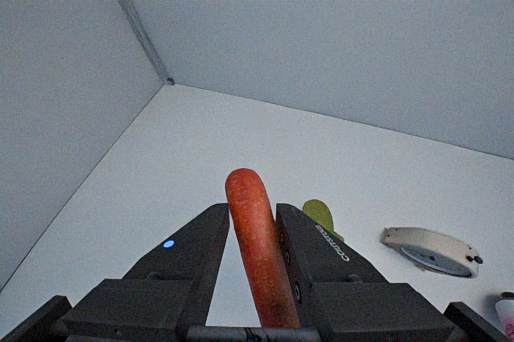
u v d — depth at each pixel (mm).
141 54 380
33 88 220
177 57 398
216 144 379
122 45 330
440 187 342
